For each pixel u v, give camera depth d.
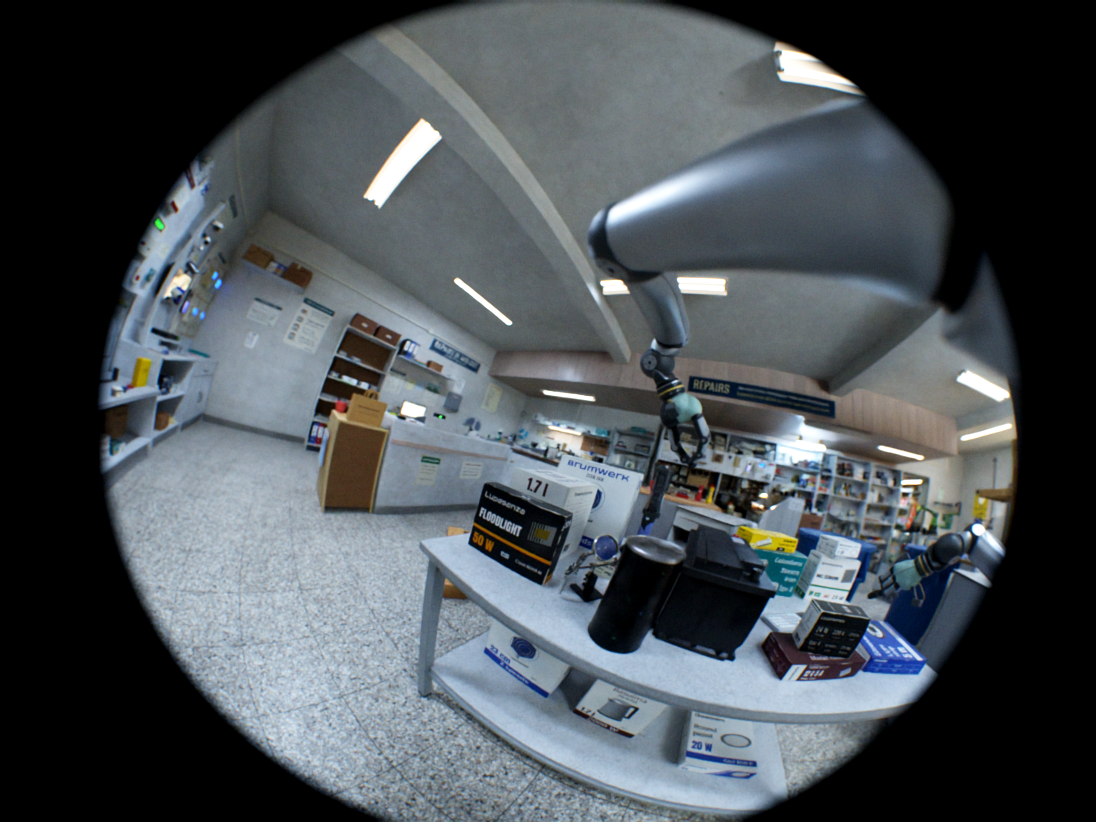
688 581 0.298
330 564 0.752
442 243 1.809
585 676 0.488
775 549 0.467
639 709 0.267
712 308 1.883
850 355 1.359
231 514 0.484
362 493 1.428
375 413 1.476
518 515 0.466
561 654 0.236
